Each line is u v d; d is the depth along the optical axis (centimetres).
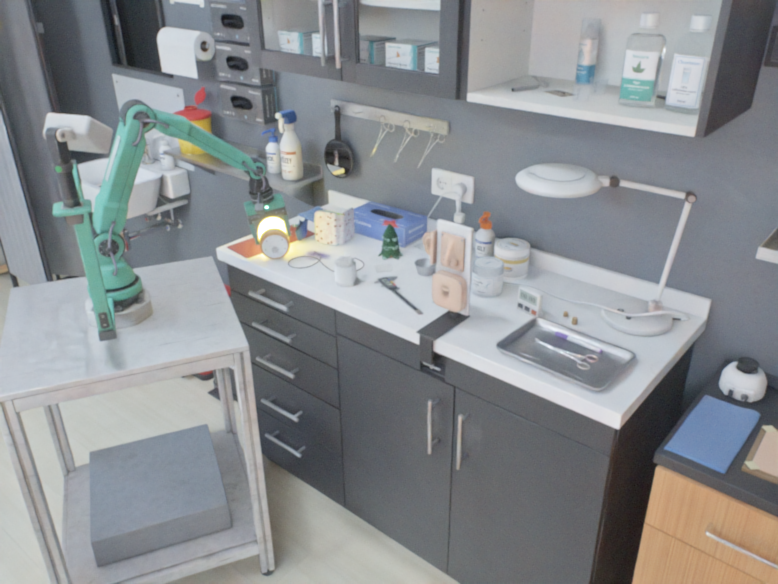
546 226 198.8
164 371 174.5
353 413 206.8
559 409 155.3
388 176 231.4
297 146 240.8
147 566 203.4
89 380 168.0
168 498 213.2
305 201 257.0
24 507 245.5
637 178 176.6
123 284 186.2
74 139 124.0
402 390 188.3
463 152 208.2
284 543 229.2
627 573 199.2
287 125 238.3
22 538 233.2
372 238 224.3
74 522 218.8
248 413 189.8
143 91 307.5
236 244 220.8
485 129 200.4
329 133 242.0
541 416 159.5
